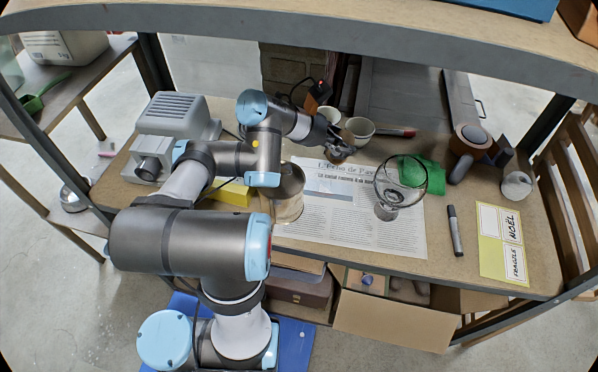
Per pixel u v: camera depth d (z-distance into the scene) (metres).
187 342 0.420
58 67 0.715
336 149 0.598
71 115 1.989
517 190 0.676
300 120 0.540
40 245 1.381
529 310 0.634
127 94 2.127
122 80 2.239
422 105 1.020
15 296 1.211
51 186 1.607
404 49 0.246
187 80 1.591
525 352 1.126
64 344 1.111
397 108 1.006
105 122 1.940
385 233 0.651
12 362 1.018
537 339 1.155
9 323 1.128
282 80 0.866
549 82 0.233
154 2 0.259
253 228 0.300
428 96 1.053
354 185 0.729
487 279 0.588
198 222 0.303
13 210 1.499
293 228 0.654
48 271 1.302
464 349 1.148
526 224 0.668
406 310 0.919
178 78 1.592
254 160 0.479
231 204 0.690
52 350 1.089
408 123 0.961
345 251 0.624
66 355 1.085
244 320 0.365
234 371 0.409
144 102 2.068
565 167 0.673
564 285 0.576
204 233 0.295
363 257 0.617
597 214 1.551
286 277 1.045
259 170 0.477
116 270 1.326
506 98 2.194
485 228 0.659
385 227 0.660
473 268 0.603
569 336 1.149
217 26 0.265
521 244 0.634
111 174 0.737
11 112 0.447
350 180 0.738
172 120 0.679
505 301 0.792
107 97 2.109
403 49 0.246
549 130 0.725
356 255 0.619
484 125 1.987
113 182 0.722
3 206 1.511
